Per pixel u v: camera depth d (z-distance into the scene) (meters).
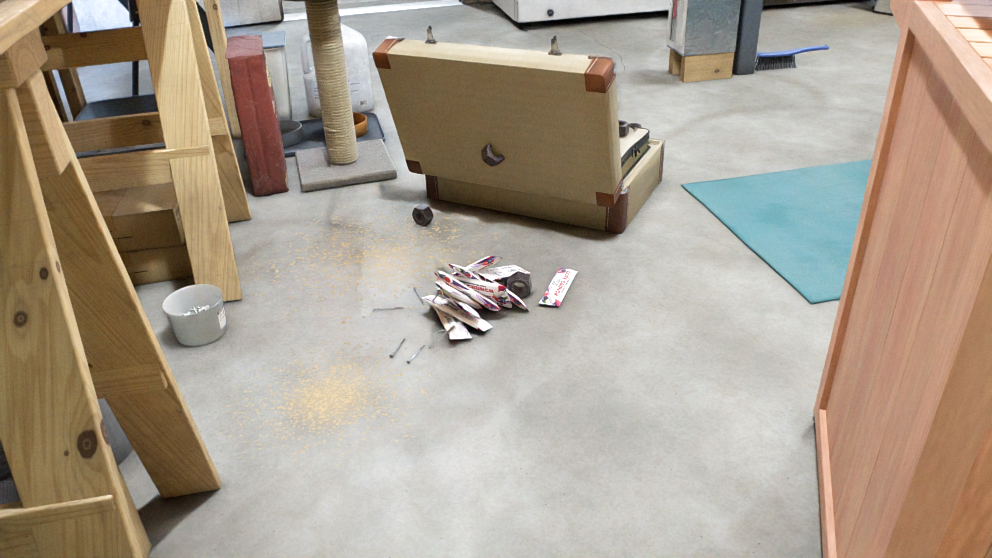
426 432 1.268
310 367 1.432
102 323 0.888
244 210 1.952
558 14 3.591
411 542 1.075
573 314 1.549
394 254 1.791
